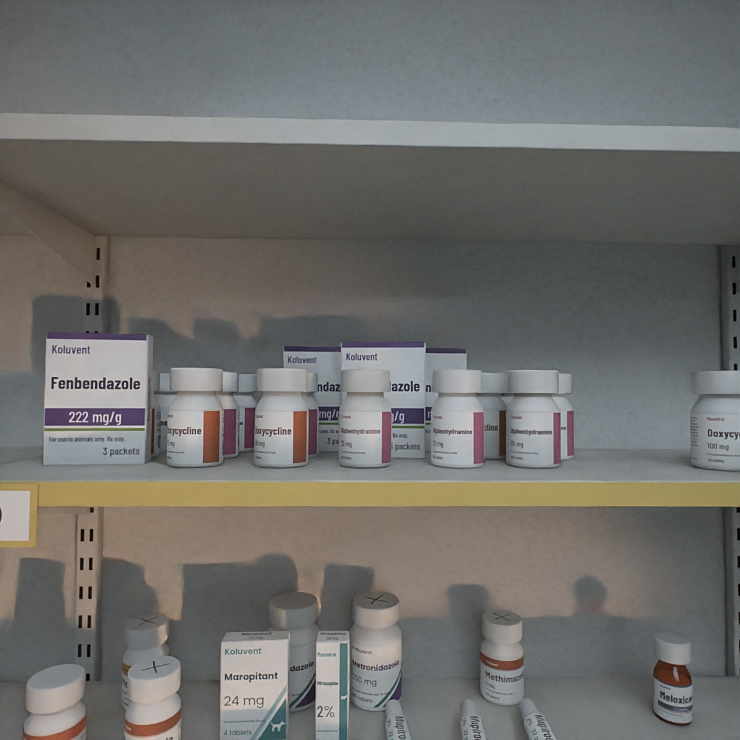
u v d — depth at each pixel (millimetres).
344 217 540
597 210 516
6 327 620
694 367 640
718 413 435
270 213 530
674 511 634
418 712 537
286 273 631
